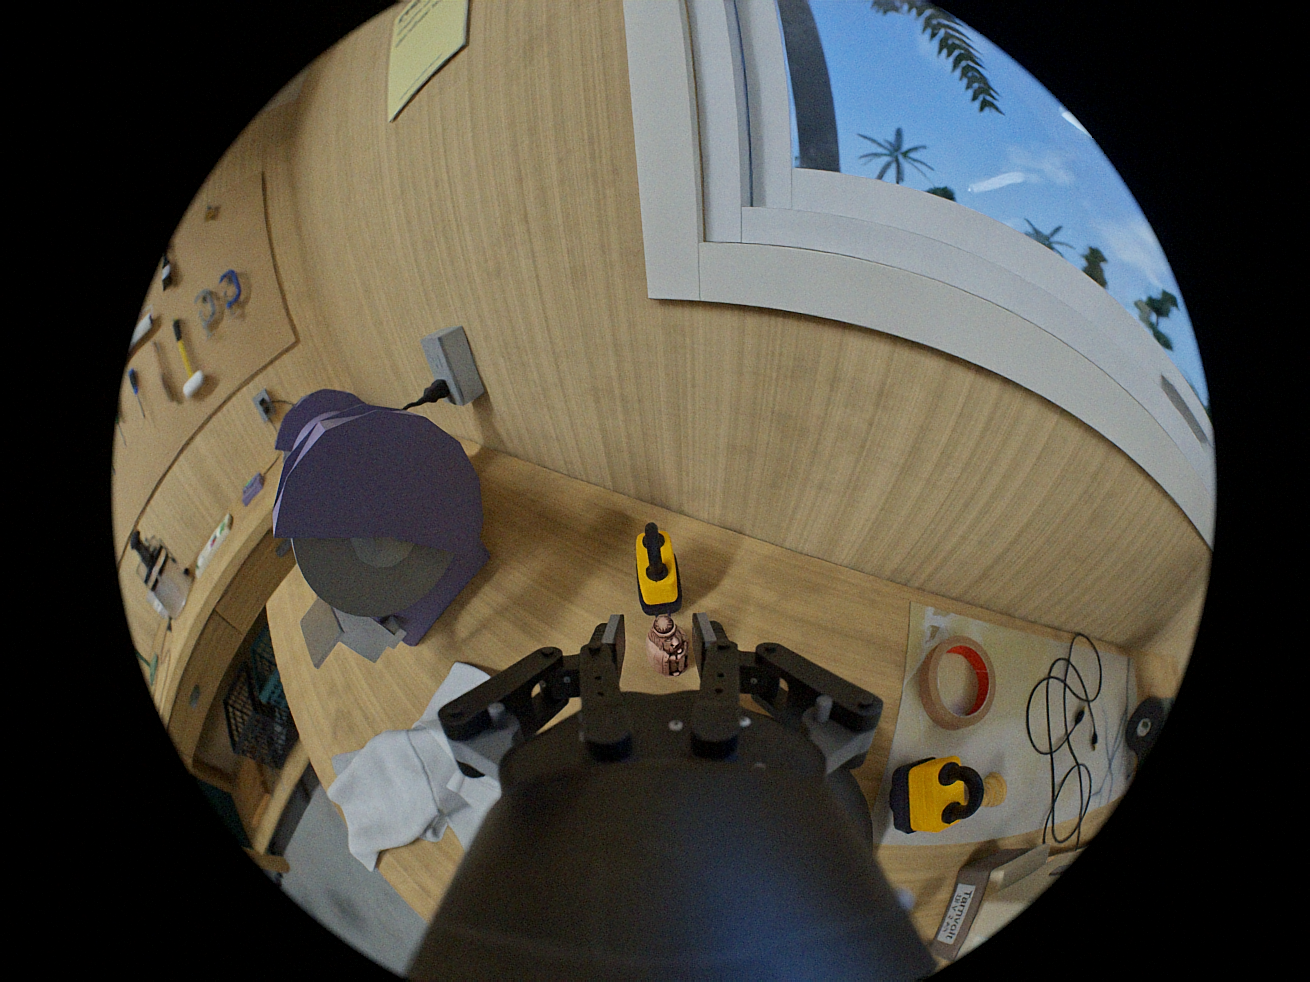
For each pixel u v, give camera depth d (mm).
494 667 269
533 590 336
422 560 219
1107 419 76
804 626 286
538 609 319
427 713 215
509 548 381
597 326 286
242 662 394
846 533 306
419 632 277
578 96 125
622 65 97
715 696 80
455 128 157
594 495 442
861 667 245
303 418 229
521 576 350
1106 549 112
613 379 322
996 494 188
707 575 340
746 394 265
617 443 385
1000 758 123
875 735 194
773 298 191
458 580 323
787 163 143
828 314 180
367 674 240
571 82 114
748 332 228
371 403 890
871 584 308
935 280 127
